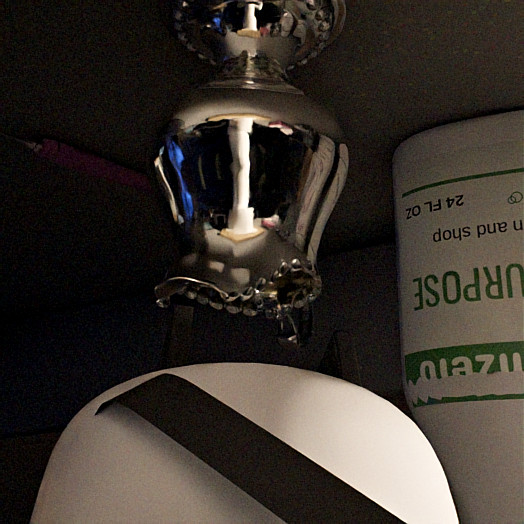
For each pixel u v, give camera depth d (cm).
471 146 30.9
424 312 29.6
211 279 18.2
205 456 10.9
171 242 21.3
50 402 56.2
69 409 55.0
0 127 32.6
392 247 45.1
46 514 11.7
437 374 28.5
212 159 20.2
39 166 36.0
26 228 43.3
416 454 13.4
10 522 57.6
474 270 29.1
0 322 62.4
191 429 11.4
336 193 22.2
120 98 30.3
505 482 27.0
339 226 43.3
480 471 27.4
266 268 19.3
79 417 13.1
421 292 29.9
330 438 12.3
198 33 24.8
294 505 10.1
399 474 12.5
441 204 30.6
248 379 12.9
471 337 28.3
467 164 30.7
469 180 30.4
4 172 36.6
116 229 43.5
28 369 58.6
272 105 20.4
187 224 20.6
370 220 42.5
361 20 25.7
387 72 28.6
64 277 51.7
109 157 35.1
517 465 26.9
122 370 53.5
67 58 27.8
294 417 12.4
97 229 43.5
